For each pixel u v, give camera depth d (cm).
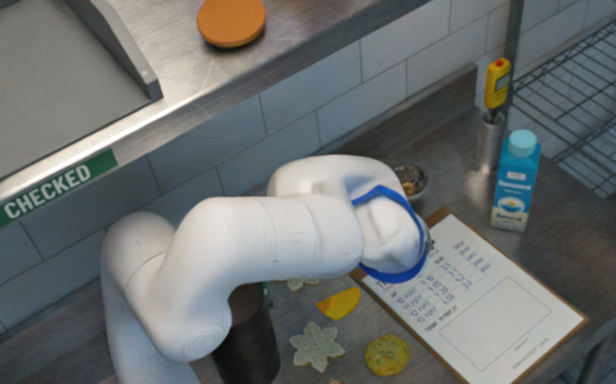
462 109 147.2
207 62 65.7
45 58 68.0
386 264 78.4
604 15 162.6
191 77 64.5
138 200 113.3
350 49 120.9
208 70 64.9
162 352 66.4
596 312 115.3
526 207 121.7
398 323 117.7
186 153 113.3
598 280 119.0
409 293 120.6
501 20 140.9
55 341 117.9
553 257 122.8
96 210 109.5
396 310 118.7
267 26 68.2
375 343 114.5
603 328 113.7
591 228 125.8
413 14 124.8
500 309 116.8
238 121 115.7
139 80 62.5
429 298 119.5
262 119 118.6
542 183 133.5
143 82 61.6
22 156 59.6
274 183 73.8
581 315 114.8
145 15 71.5
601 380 185.4
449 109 144.4
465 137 143.0
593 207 128.7
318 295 122.8
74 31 70.3
